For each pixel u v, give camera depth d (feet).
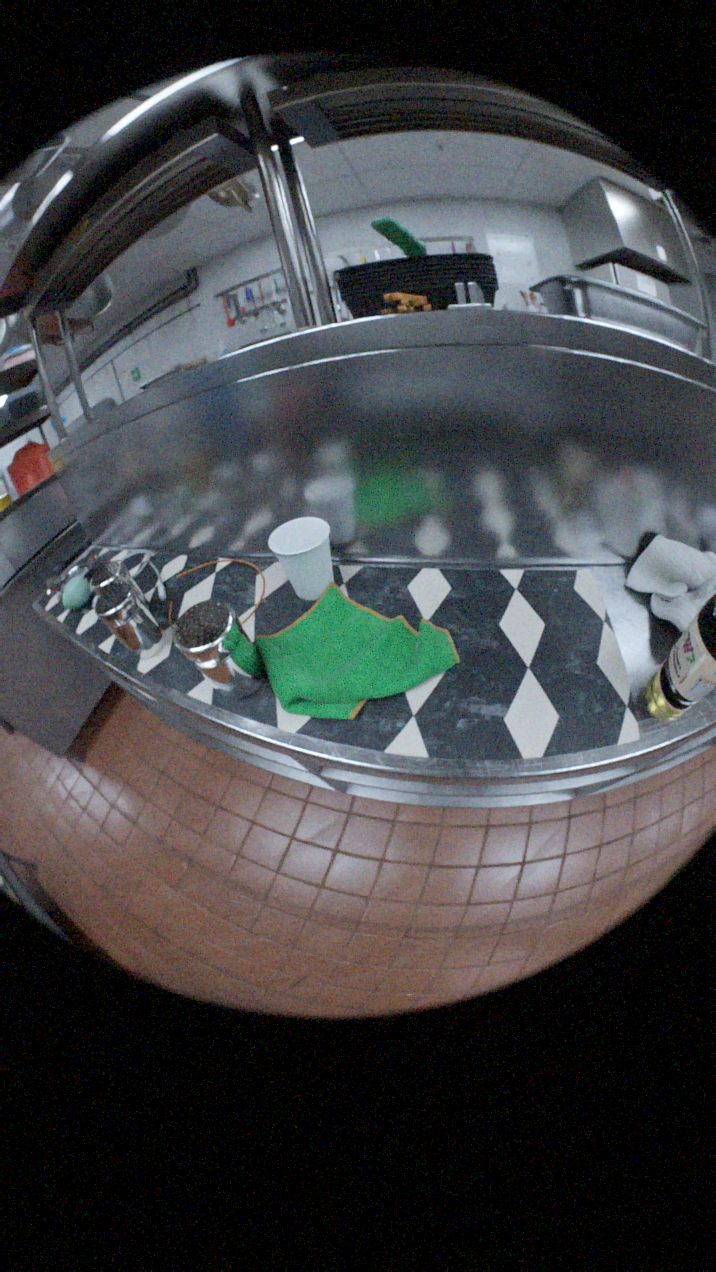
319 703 0.880
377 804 2.452
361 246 5.494
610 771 0.959
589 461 0.863
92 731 3.431
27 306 0.946
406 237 0.700
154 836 2.040
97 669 3.635
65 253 0.702
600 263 3.546
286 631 1.186
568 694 0.680
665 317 0.444
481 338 0.778
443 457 1.080
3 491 13.349
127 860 1.573
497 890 1.087
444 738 0.715
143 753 3.192
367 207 5.114
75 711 3.031
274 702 0.934
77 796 2.268
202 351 9.433
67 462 1.852
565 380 0.743
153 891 1.242
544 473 0.968
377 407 1.045
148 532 1.965
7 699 1.947
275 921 1.163
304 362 1.014
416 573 1.340
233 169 0.643
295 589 1.331
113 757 3.061
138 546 2.135
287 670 0.948
